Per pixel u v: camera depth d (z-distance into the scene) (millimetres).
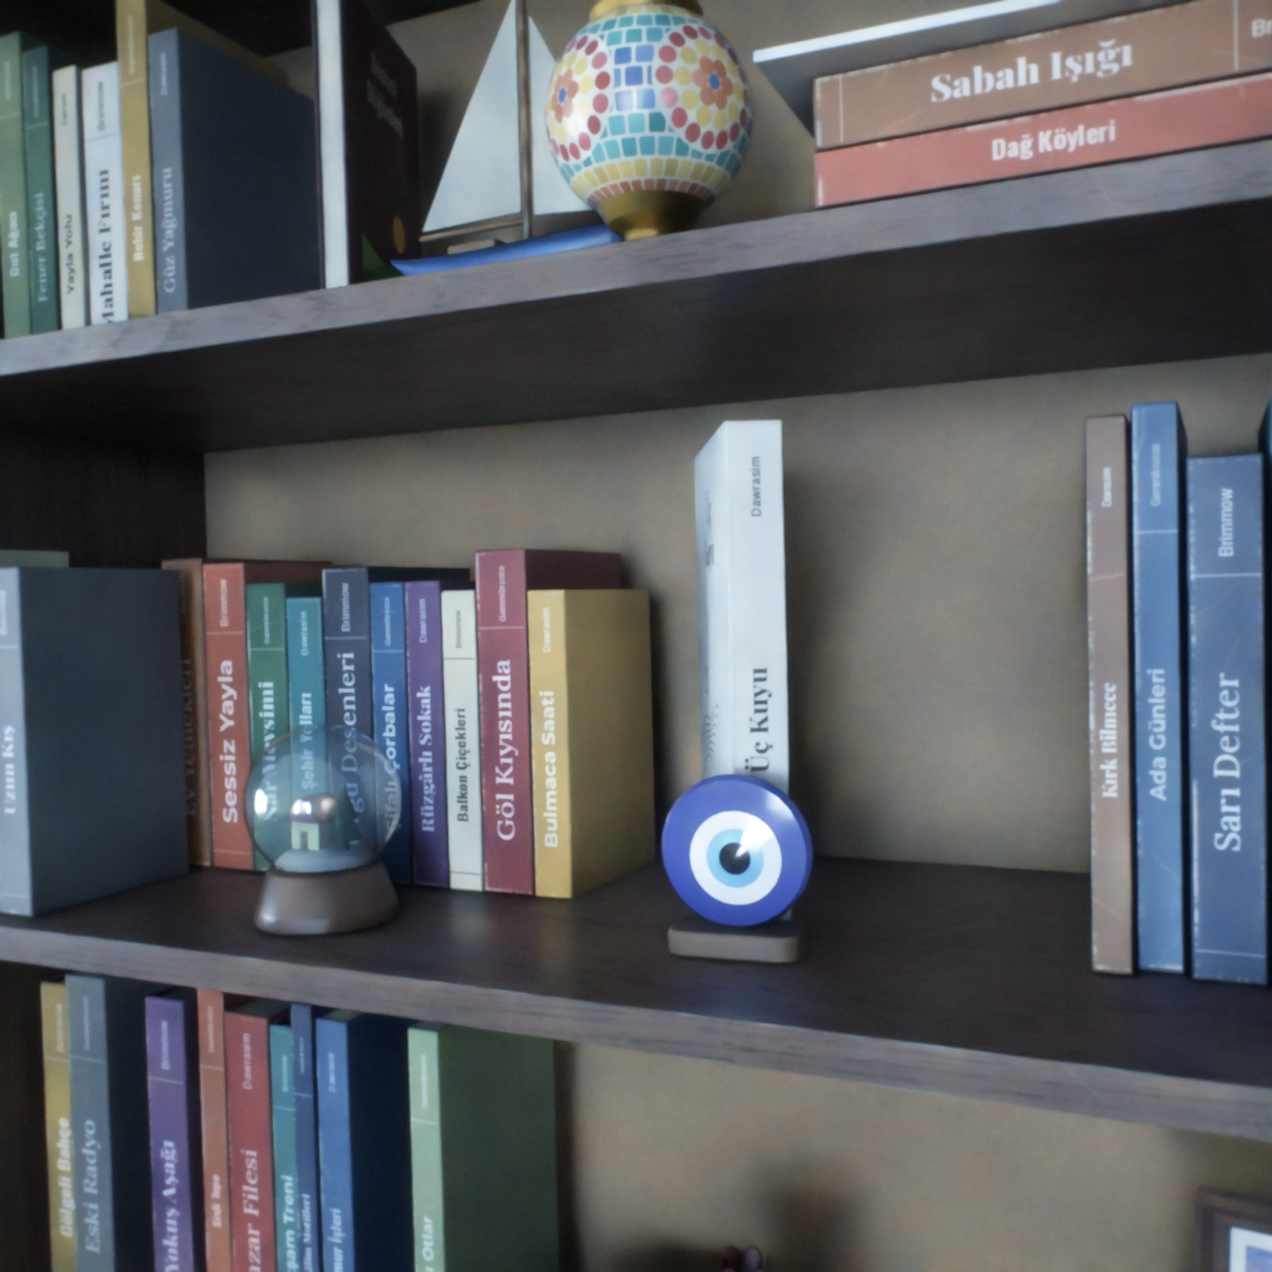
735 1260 633
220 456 960
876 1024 467
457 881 700
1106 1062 424
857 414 750
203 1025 762
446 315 523
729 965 546
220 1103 759
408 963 561
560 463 836
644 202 543
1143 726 519
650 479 809
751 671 585
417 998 537
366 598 719
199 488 963
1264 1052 429
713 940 553
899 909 634
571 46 538
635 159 530
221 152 761
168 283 738
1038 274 479
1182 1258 692
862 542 752
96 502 874
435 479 879
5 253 794
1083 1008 479
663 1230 826
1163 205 402
